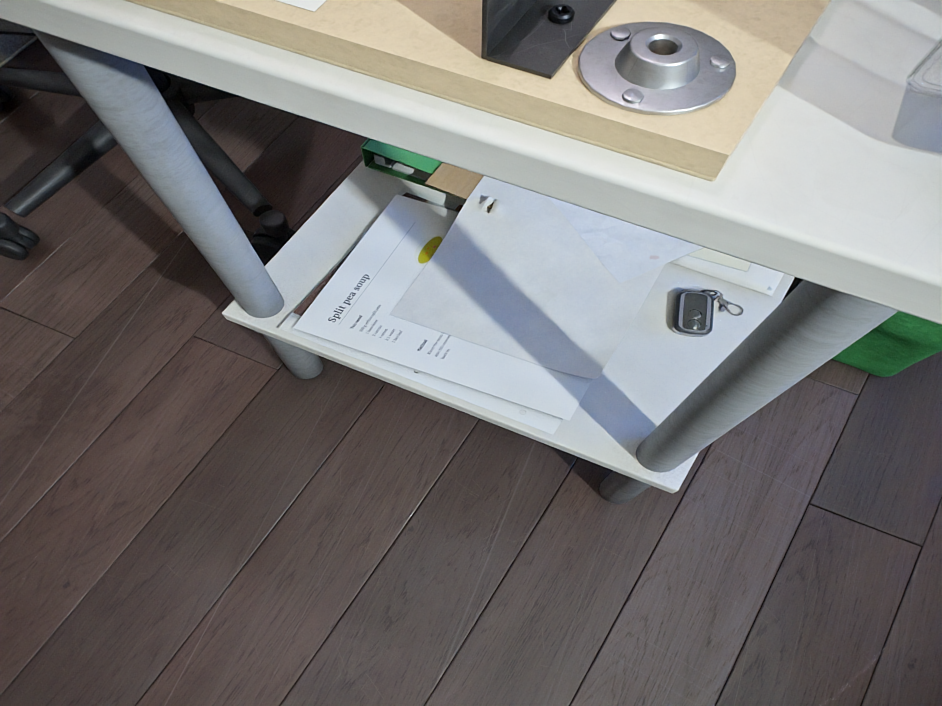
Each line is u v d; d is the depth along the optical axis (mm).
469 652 810
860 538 862
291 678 800
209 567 854
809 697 788
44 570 854
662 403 708
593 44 244
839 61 264
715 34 248
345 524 874
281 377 961
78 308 1010
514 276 763
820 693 789
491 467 904
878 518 871
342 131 1147
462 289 759
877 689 790
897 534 862
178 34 273
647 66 229
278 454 914
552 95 237
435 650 812
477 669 803
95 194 1097
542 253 768
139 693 795
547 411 698
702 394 488
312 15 254
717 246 252
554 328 737
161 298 1016
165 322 999
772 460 904
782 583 840
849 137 248
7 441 925
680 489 889
